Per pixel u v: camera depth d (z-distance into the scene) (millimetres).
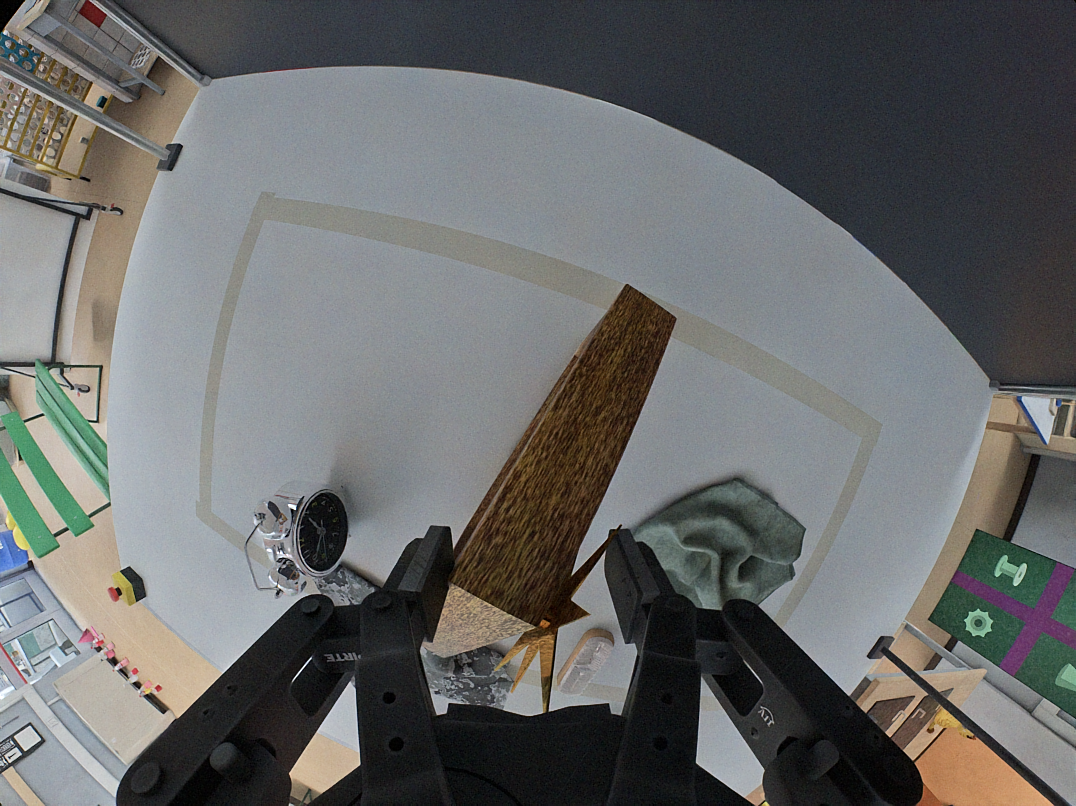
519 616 105
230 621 416
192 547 398
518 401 363
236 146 312
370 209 335
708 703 424
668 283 346
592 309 351
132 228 1050
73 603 1518
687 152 324
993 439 1198
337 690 57
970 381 352
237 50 232
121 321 345
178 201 320
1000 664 750
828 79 157
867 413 362
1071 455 814
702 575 362
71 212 760
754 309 348
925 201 200
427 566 86
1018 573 879
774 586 374
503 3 194
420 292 349
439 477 374
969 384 353
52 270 781
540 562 114
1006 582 934
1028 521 1125
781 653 52
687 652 57
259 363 358
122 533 404
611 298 349
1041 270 139
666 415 364
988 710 806
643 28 192
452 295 349
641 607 79
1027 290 171
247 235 334
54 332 905
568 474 129
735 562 352
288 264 342
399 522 381
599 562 386
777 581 375
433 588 87
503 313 352
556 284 347
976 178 134
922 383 355
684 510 359
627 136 323
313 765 1564
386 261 344
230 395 363
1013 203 120
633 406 149
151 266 334
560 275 346
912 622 1364
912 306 340
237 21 179
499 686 408
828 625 407
